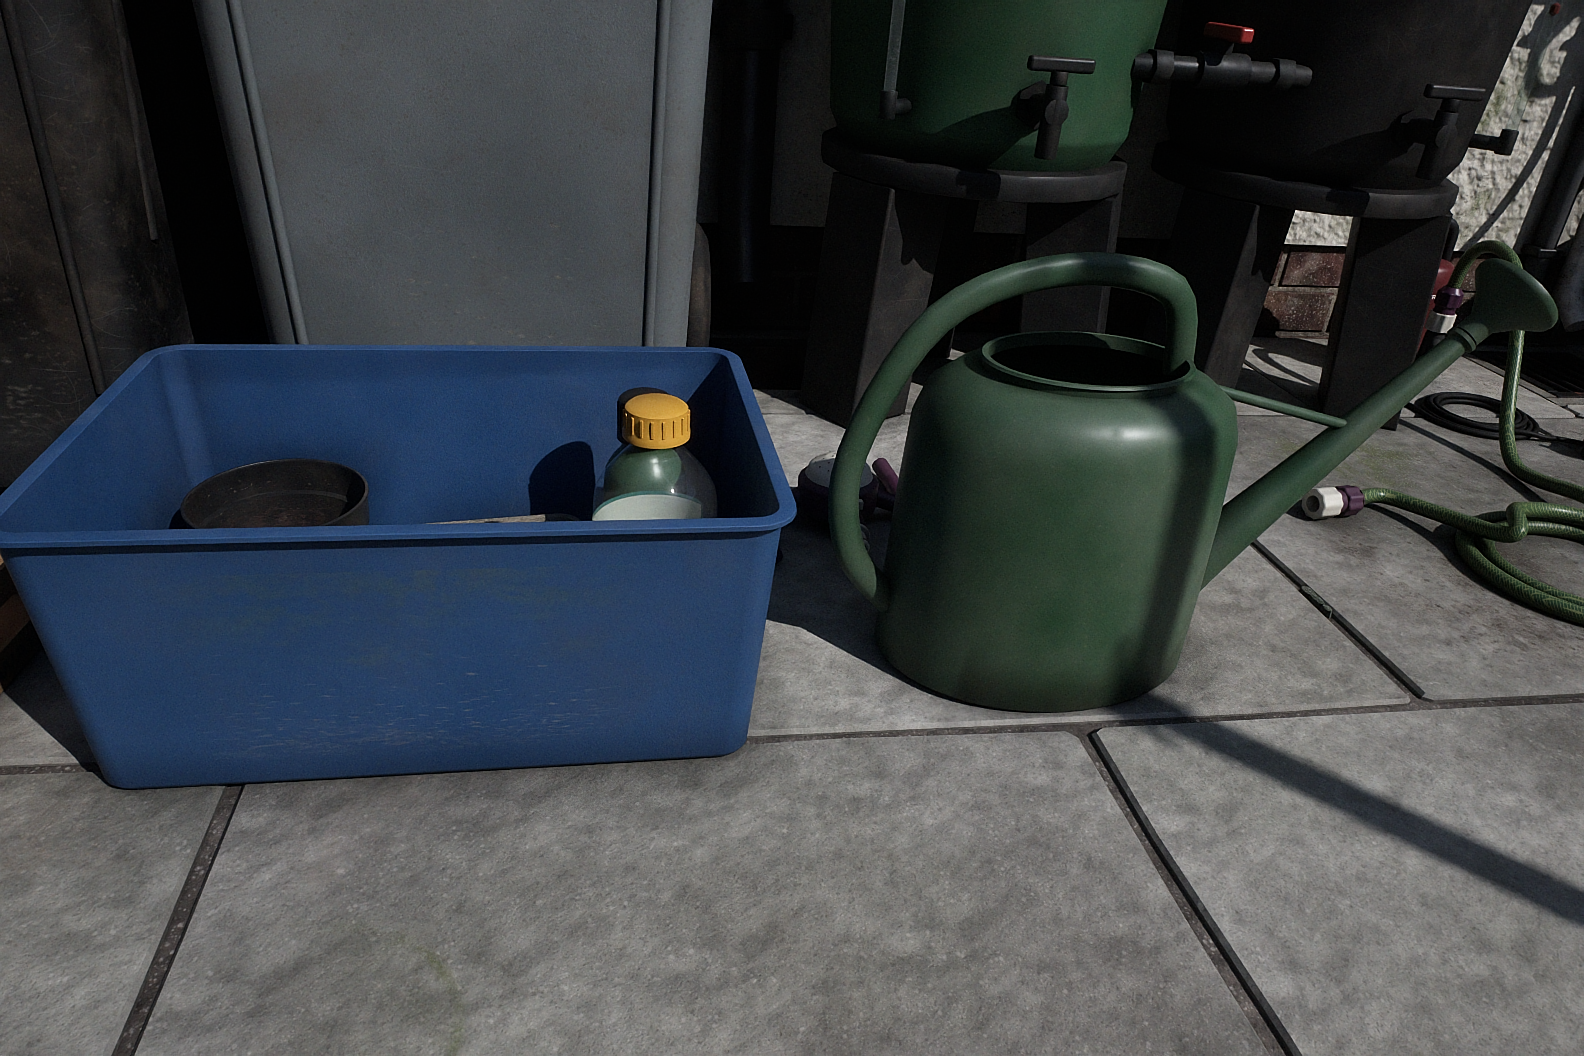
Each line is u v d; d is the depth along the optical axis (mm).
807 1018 574
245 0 796
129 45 885
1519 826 742
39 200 844
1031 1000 594
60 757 707
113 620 610
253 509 857
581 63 853
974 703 823
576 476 928
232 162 868
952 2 1048
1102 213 1209
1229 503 887
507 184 896
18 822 653
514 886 640
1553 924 664
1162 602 795
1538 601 1004
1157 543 761
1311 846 713
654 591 661
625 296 963
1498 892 686
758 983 592
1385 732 828
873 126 1159
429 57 835
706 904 638
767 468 707
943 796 734
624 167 902
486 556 627
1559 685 901
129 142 892
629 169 903
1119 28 1075
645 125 886
